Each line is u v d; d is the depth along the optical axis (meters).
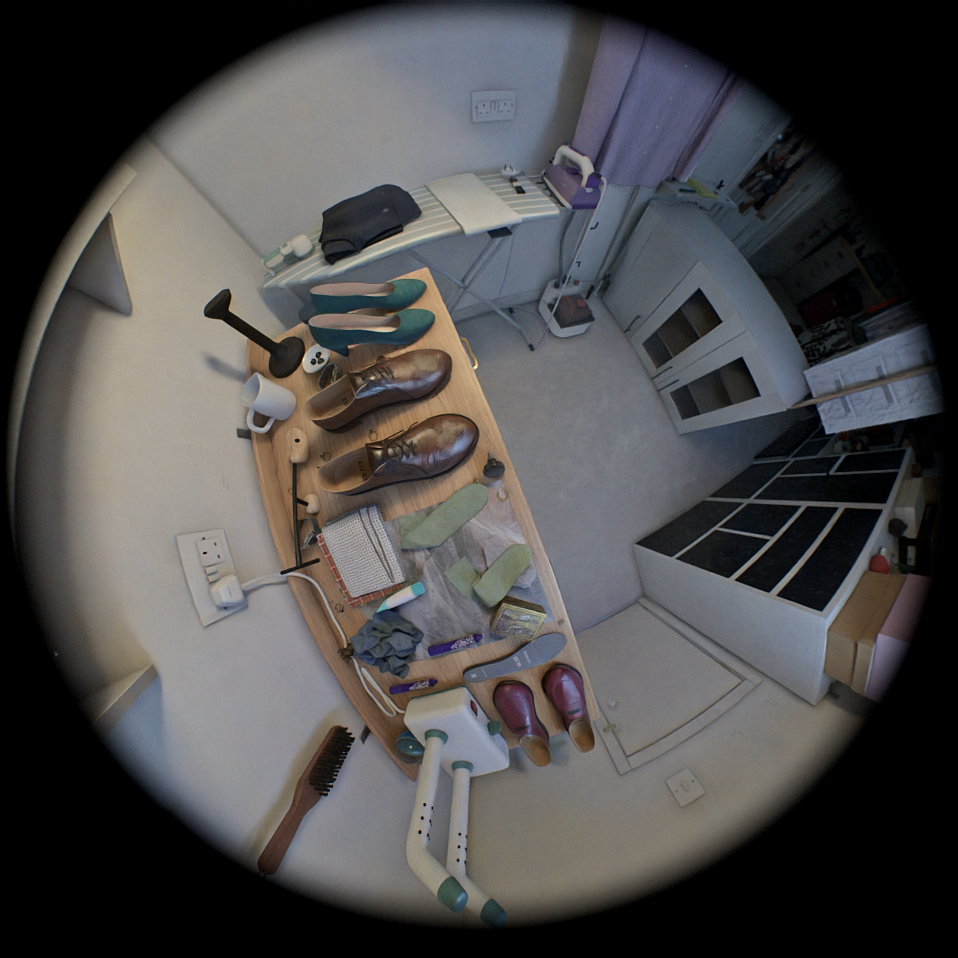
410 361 0.411
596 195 0.453
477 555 0.423
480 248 0.893
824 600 0.272
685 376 1.048
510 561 0.415
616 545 1.248
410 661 0.401
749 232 1.007
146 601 0.134
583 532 1.259
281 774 0.152
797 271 1.231
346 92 0.209
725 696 0.421
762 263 1.211
